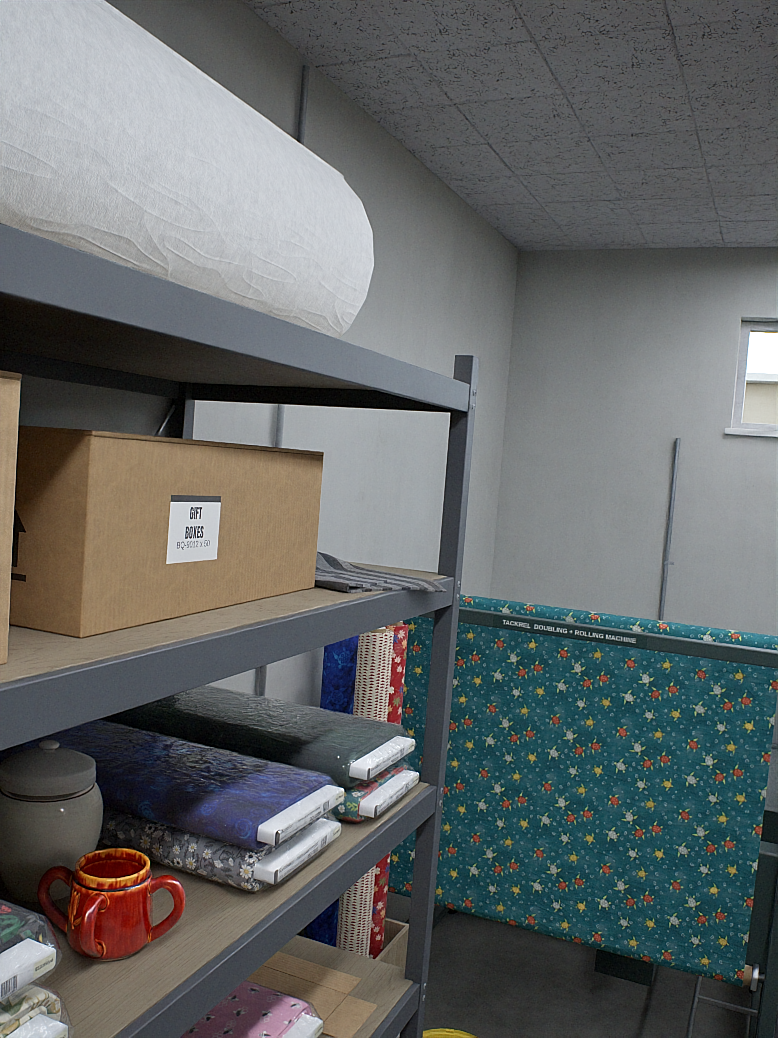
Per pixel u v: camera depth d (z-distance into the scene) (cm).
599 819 252.0
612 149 263.0
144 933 99.4
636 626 252.9
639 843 247.2
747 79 209.8
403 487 300.6
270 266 122.7
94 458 85.0
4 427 71.2
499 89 227.7
